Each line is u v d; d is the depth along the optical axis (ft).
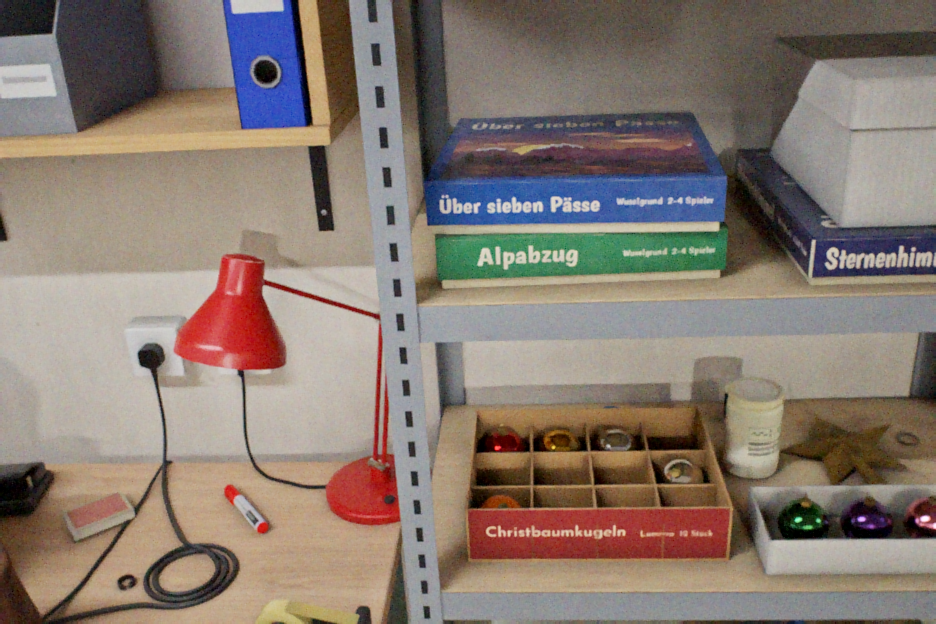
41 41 3.290
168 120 3.558
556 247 3.040
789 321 2.946
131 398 4.964
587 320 2.988
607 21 4.013
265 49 3.197
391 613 4.550
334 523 4.345
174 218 4.520
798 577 3.457
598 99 4.154
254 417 4.964
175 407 4.970
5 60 3.327
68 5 3.376
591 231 3.007
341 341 4.741
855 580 3.423
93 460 5.149
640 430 4.215
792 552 3.424
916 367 4.577
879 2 3.909
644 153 3.174
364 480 4.541
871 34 3.598
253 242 4.546
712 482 3.818
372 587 3.914
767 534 3.448
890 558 3.408
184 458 5.104
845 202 2.931
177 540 4.284
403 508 3.331
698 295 2.960
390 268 2.948
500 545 3.601
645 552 3.571
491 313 3.000
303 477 4.719
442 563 3.646
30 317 4.799
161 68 4.220
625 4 3.980
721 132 4.180
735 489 3.996
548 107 4.183
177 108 3.788
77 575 4.084
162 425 4.758
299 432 4.985
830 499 3.730
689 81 4.096
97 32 3.600
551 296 3.016
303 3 3.133
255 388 4.889
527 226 3.025
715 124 4.167
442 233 3.070
